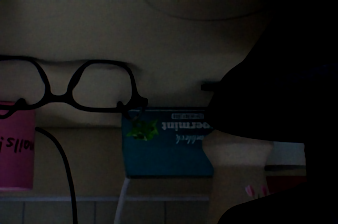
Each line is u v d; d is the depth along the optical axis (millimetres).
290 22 179
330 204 169
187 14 282
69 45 334
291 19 181
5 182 476
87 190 640
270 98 207
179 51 347
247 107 265
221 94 185
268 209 86
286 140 301
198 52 349
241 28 304
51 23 294
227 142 399
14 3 266
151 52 349
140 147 520
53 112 559
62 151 585
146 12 279
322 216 79
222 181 404
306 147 214
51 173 642
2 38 320
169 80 424
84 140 656
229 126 263
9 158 484
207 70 394
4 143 484
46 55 355
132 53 351
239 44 333
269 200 87
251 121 278
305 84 182
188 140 522
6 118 491
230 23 296
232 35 316
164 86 444
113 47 338
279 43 163
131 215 648
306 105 199
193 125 526
